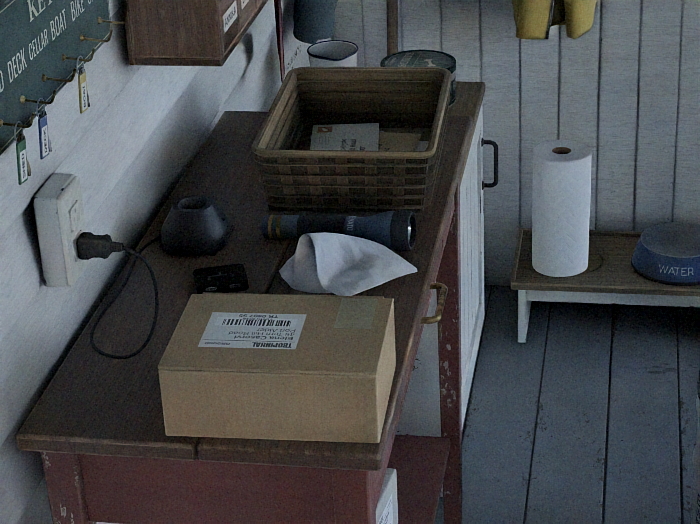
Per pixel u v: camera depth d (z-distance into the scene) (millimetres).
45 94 1816
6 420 1792
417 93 2521
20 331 1850
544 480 3119
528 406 3365
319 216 2177
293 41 3248
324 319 1809
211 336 1784
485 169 3723
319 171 2246
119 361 1924
